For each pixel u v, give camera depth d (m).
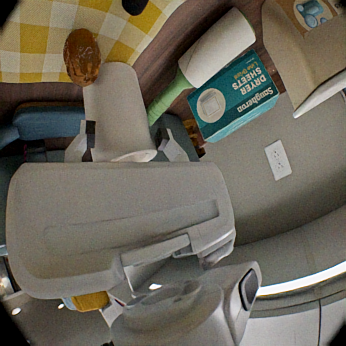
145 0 0.082
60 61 0.102
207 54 0.153
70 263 0.055
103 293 0.855
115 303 0.840
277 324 0.183
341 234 0.222
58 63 0.102
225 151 0.556
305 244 0.310
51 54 0.089
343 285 0.123
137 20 0.111
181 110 0.347
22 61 0.070
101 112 0.129
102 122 0.129
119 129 0.130
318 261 0.225
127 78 0.147
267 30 0.154
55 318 1.531
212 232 0.116
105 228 0.079
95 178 0.087
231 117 0.254
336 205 0.313
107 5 0.084
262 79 0.216
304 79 0.121
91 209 0.077
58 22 0.070
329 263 0.193
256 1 0.122
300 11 0.090
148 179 0.110
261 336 0.210
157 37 0.143
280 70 0.187
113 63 0.139
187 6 0.117
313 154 0.362
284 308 0.191
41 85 0.107
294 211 0.415
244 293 0.082
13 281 2.394
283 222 0.441
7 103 0.086
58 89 0.129
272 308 0.210
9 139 0.096
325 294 0.144
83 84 0.107
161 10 0.111
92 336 1.180
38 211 0.057
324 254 0.225
